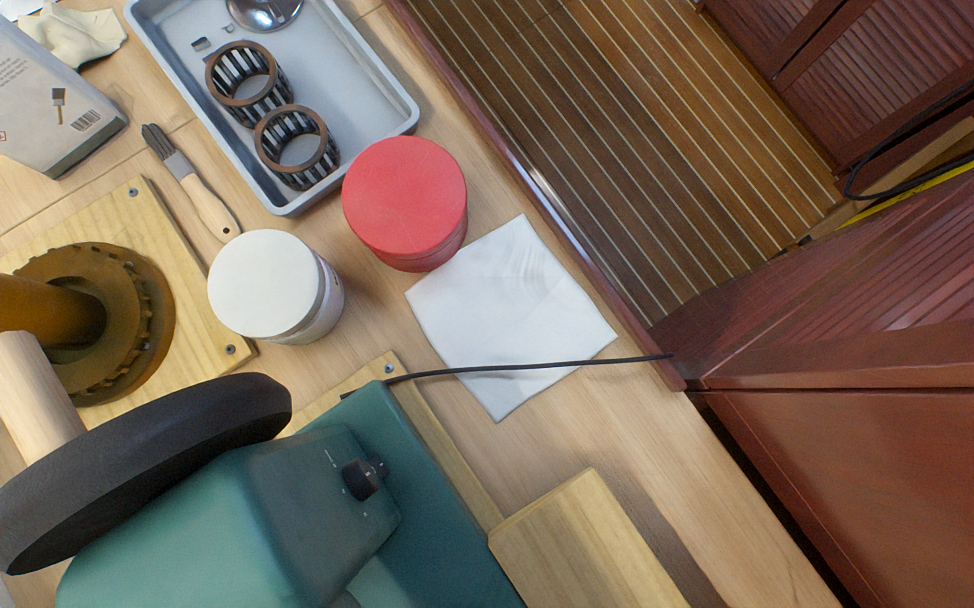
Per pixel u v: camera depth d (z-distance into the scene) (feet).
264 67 1.669
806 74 4.314
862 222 2.304
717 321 2.391
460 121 1.699
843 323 1.239
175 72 1.632
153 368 1.499
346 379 1.529
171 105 1.703
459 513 1.354
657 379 1.572
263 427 0.972
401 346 1.583
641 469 1.531
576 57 4.908
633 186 4.711
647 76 4.881
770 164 4.751
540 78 4.873
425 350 1.582
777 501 1.638
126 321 1.436
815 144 4.783
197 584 0.678
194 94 1.676
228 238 1.600
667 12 4.987
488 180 1.668
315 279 1.348
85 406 1.463
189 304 1.551
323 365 1.573
